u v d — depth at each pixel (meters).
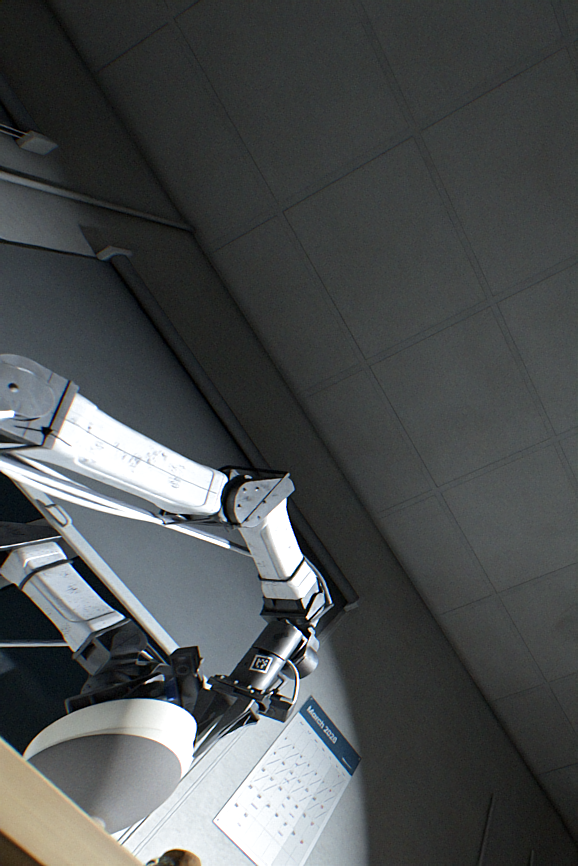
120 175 1.561
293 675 0.800
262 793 1.235
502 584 2.294
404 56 1.576
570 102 1.610
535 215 1.732
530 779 2.691
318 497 1.886
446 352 1.912
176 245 1.678
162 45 1.581
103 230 1.424
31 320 1.129
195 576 1.269
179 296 1.604
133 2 1.543
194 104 1.637
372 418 2.015
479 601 2.328
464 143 1.658
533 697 2.542
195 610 1.235
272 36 1.565
